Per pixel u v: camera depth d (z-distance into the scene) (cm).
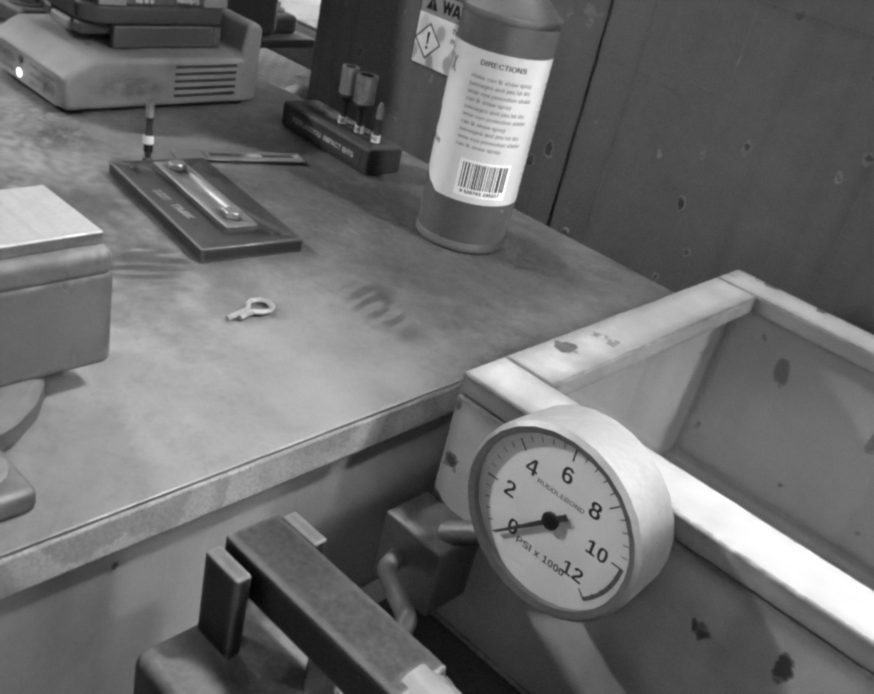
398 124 95.8
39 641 38.0
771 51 68.8
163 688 30.8
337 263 60.2
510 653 45.9
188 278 54.3
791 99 68.6
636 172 78.7
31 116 71.1
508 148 62.2
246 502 43.4
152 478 38.9
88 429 40.8
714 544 36.4
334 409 46.0
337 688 31.1
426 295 58.9
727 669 37.4
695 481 39.4
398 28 92.7
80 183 62.5
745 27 69.6
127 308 50.1
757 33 69.1
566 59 80.6
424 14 90.0
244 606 31.1
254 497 43.6
